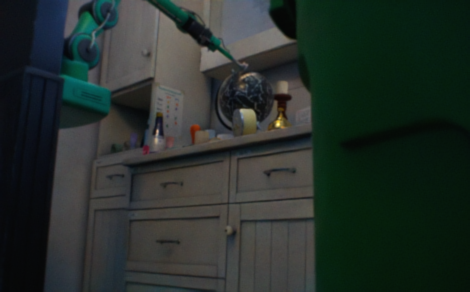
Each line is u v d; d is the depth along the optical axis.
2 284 1.143
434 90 0.397
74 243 2.367
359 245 0.470
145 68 2.273
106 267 2.249
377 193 0.453
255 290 1.523
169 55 2.317
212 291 1.647
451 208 0.391
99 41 2.586
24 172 1.213
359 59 0.467
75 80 1.385
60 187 2.351
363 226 0.466
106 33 2.579
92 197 2.411
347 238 0.489
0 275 1.148
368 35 0.459
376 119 0.441
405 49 0.422
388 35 0.438
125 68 2.406
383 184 0.447
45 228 1.239
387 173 0.445
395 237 0.429
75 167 2.416
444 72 0.392
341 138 0.484
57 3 1.341
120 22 2.513
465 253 0.378
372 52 0.453
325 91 0.518
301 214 1.444
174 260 1.802
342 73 0.489
